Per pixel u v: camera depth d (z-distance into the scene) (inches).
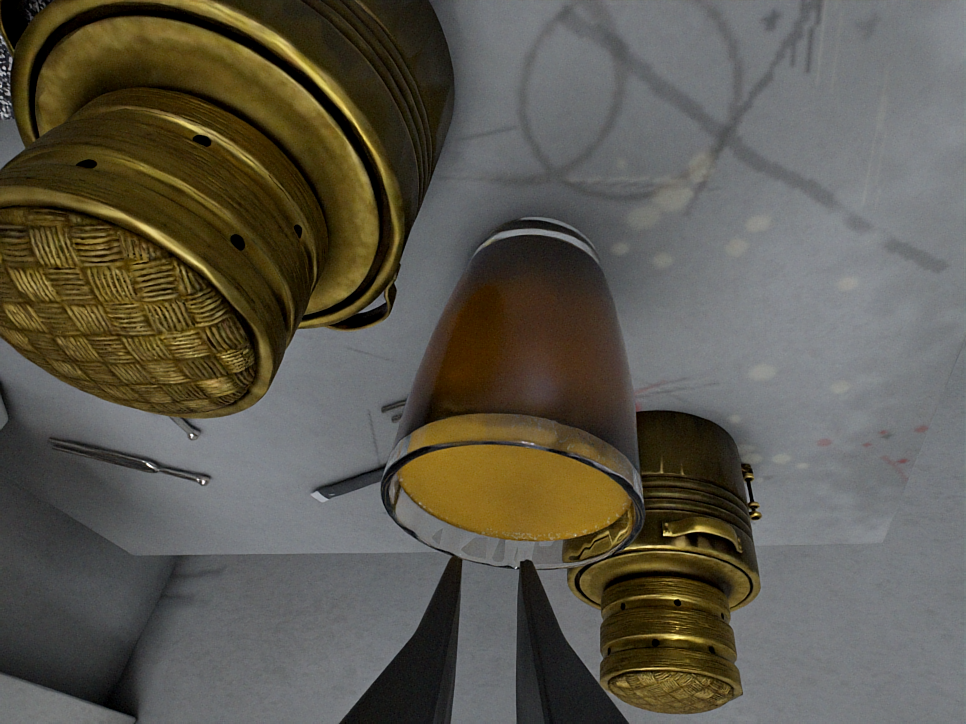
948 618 18.01
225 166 4.76
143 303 4.32
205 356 4.73
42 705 19.51
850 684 17.56
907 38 7.16
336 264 6.65
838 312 10.41
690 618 10.68
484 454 7.03
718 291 10.35
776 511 15.56
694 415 12.92
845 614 18.81
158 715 22.67
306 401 14.13
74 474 18.41
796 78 7.63
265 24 4.86
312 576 25.03
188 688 23.09
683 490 11.60
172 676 23.62
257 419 14.94
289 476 16.97
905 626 18.17
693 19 7.26
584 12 7.33
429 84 6.93
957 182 8.43
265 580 25.51
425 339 12.07
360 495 17.35
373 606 23.36
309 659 22.58
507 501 7.81
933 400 11.80
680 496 11.56
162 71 5.17
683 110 8.09
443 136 7.87
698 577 11.35
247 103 5.28
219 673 23.17
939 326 10.39
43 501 22.04
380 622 22.83
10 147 9.70
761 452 13.70
